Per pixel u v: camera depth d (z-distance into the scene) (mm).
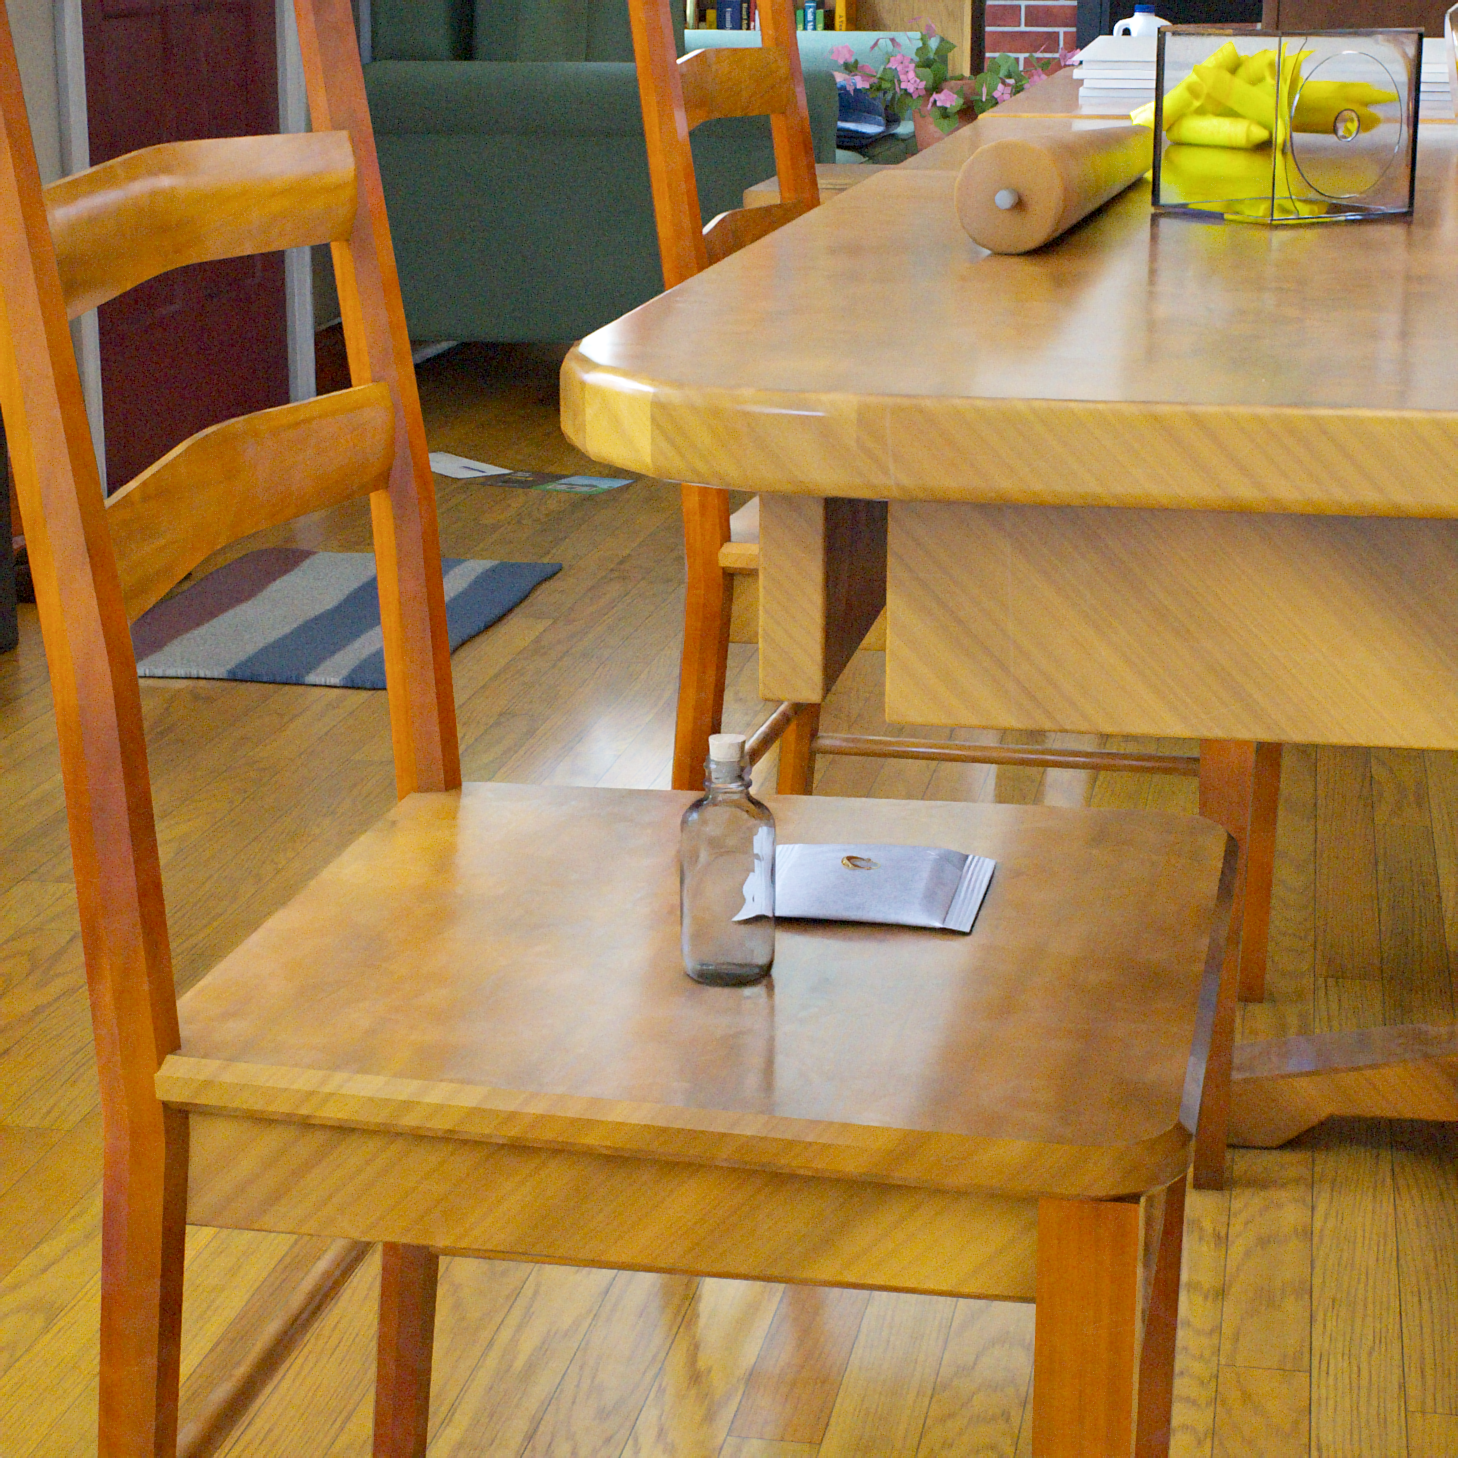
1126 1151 1087
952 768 3245
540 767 3247
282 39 5399
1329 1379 1886
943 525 846
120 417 4764
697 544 2140
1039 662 851
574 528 4525
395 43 5637
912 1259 1141
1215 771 2082
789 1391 1869
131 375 4801
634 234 5497
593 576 4194
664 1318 1967
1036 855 1426
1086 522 839
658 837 1453
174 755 3292
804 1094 1135
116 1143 1179
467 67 5511
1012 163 1104
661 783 3187
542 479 4916
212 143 1324
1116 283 1025
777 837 1453
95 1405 1851
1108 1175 1084
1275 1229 2102
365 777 3209
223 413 5219
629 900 1359
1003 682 854
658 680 3620
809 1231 1146
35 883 2854
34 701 3519
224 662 3657
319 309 5687
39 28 4382
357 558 4257
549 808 1500
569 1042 1187
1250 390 791
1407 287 1015
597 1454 1792
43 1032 2472
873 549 973
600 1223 1163
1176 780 3201
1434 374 819
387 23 5631
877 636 2143
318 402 1408
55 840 2988
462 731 3391
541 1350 1923
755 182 5432
